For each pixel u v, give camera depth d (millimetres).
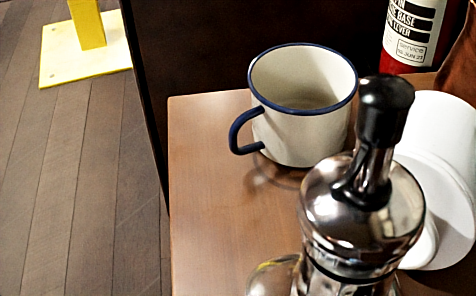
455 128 357
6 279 1234
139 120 1625
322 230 117
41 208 1393
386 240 113
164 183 1126
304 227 123
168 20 824
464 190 321
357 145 109
